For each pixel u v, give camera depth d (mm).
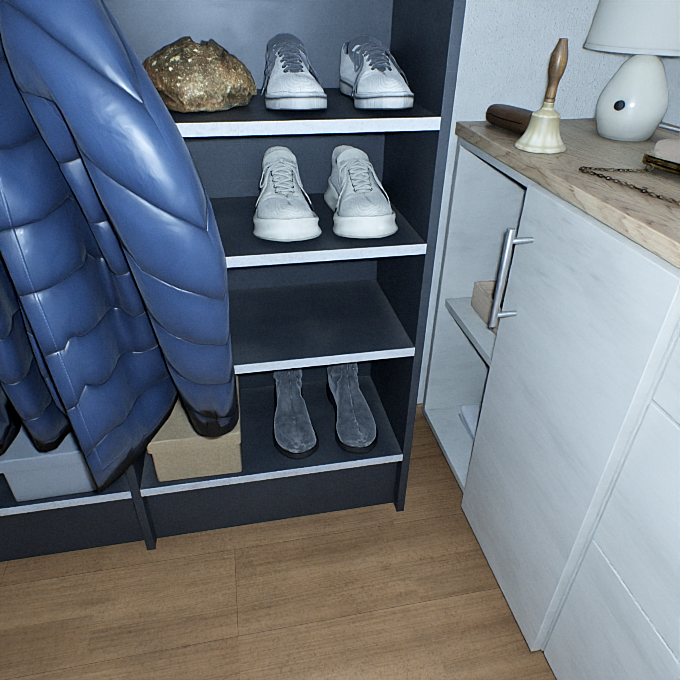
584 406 720
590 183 728
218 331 686
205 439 1043
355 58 860
